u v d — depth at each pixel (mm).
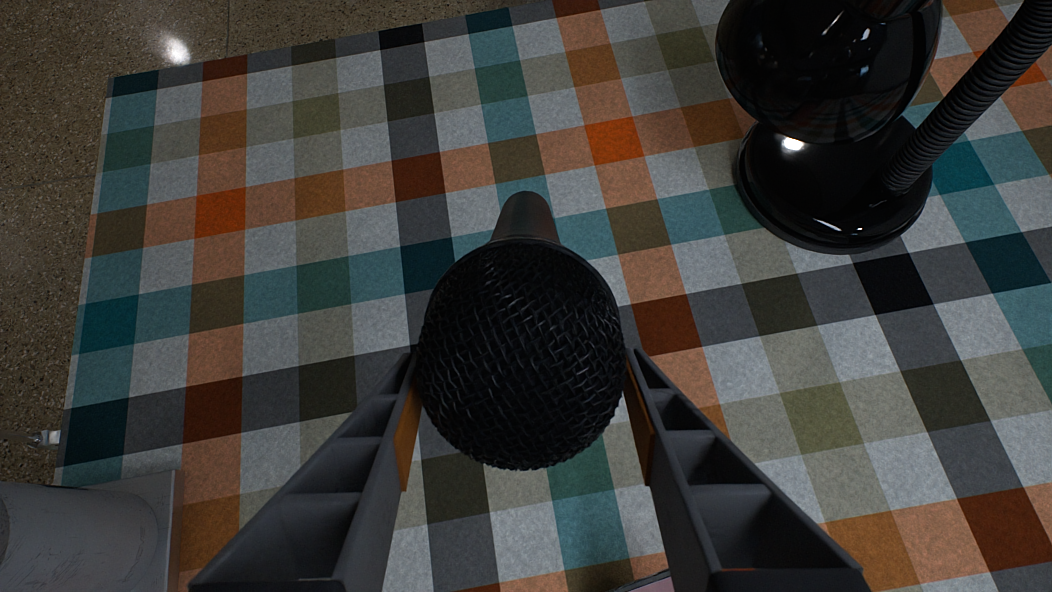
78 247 1681
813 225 550
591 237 599
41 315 1605
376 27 1933
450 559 492
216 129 684
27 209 1743
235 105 696
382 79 697
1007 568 465
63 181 1774
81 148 1818
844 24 394
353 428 110
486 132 658
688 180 617
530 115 663
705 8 706
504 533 497
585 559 486
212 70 720
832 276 566
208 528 515
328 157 659
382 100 685
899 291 556
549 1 727
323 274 603
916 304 550
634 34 698
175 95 708
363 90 693
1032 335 532
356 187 641
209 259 618
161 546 495
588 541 491
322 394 554
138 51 1959
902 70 410
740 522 93
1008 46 390
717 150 629
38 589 393
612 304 129
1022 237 568
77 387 573
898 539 477
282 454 535
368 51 715
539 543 493
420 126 667
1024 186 589
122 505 477
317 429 542
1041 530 473
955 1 684
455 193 630
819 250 569
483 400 107
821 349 540
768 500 91
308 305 591
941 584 463
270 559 90
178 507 516
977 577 463
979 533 475
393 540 501
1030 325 536
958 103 438
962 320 541
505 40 708
